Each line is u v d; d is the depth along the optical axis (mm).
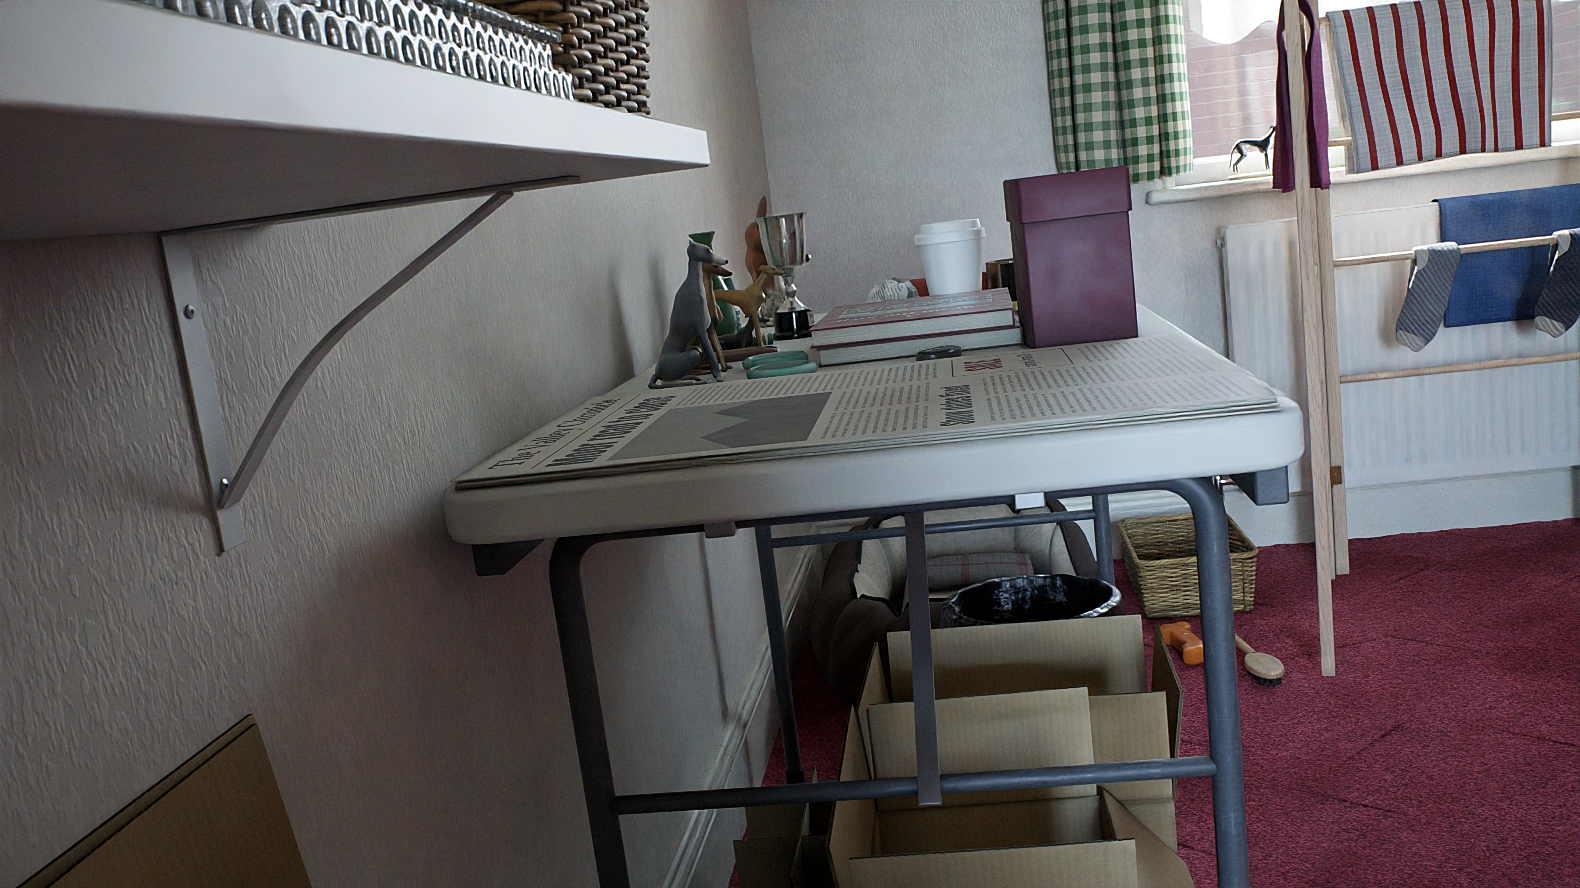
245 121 274
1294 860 1730
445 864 990
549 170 605
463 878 1019
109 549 645
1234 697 1031
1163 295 3041
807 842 1650
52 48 215
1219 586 1013
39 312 611
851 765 1355
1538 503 3015
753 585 2381
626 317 1681
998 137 3016
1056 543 2885
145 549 673
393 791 919
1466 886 1616
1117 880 1103
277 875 729
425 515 1019
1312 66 2213
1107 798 1427
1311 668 2362
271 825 734
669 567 1775
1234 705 1031
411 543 989
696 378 1423
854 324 1409
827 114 3049
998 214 3048
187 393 723
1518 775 1874
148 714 662
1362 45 2623
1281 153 2262
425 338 1052
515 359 1256
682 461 932
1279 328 2938
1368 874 1673
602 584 1464
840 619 2378
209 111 260
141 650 662
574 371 1439
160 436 695
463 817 1031
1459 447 2939
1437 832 1751
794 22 3018
